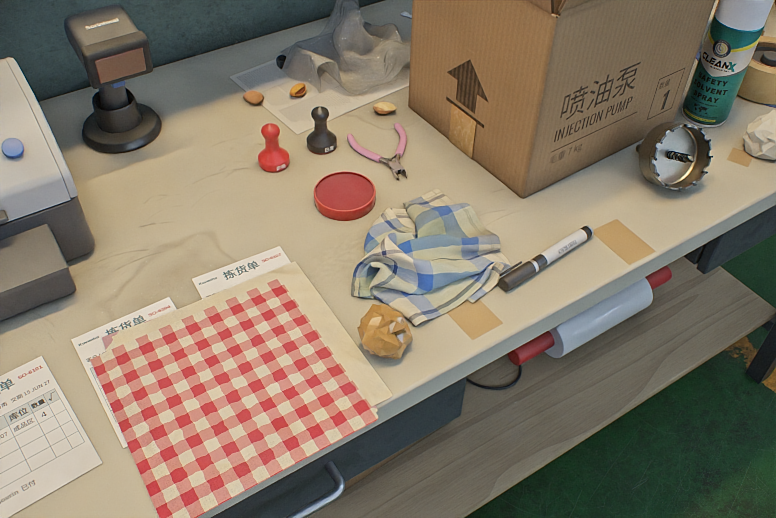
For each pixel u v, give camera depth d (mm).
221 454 669
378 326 730
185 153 976
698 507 1516
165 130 1010
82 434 683
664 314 1611
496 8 818
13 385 719
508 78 849
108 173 945
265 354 745
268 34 1207
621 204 919
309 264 839
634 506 1516
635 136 992
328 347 753
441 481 1330
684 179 937
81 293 804
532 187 917
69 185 767
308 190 928
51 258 757
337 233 875
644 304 1562
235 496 666
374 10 1253
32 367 734
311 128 1018
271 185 933
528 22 786
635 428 1643
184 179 939
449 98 962
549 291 817
